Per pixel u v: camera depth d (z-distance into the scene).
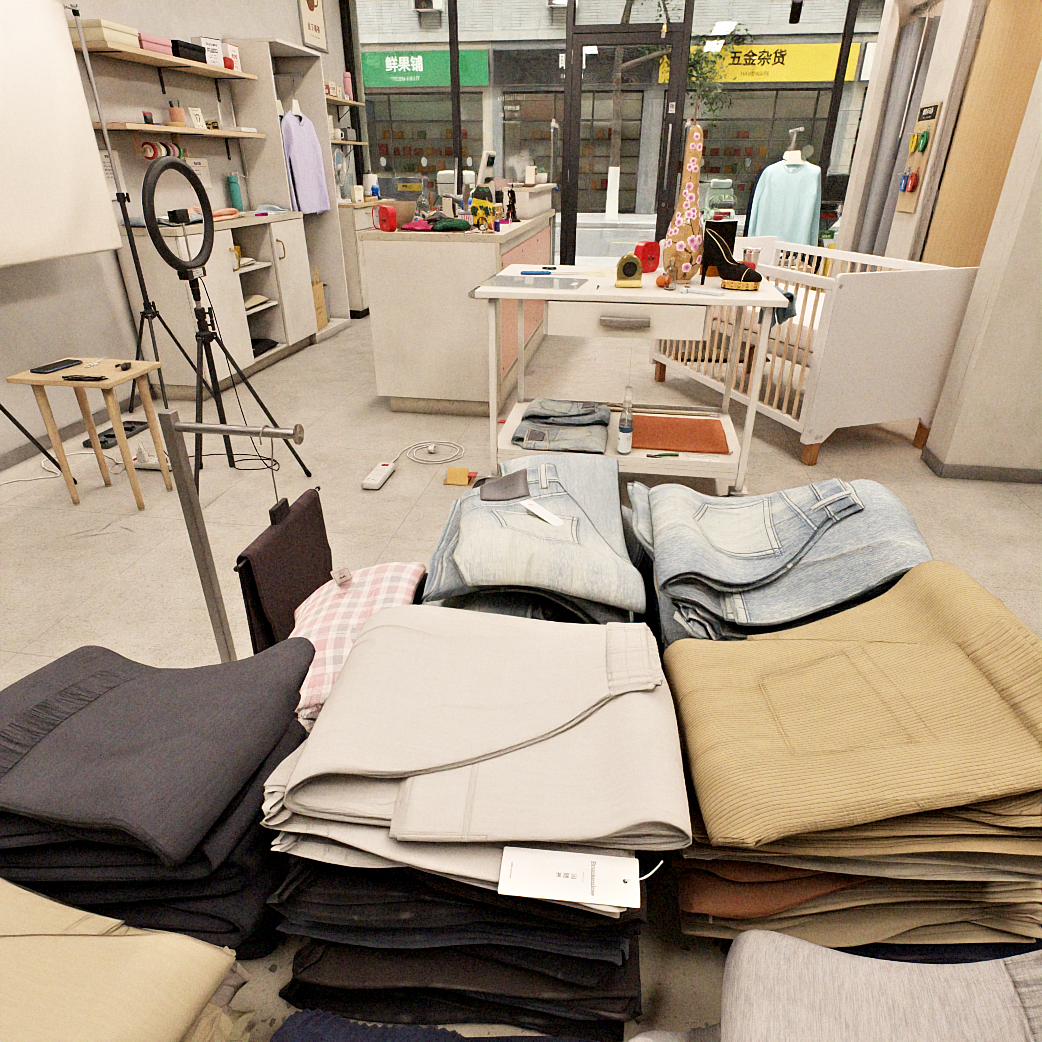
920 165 3.391
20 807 0.598
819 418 2.951
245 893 0.690
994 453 2.870
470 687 0.697
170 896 0.677
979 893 0.624
